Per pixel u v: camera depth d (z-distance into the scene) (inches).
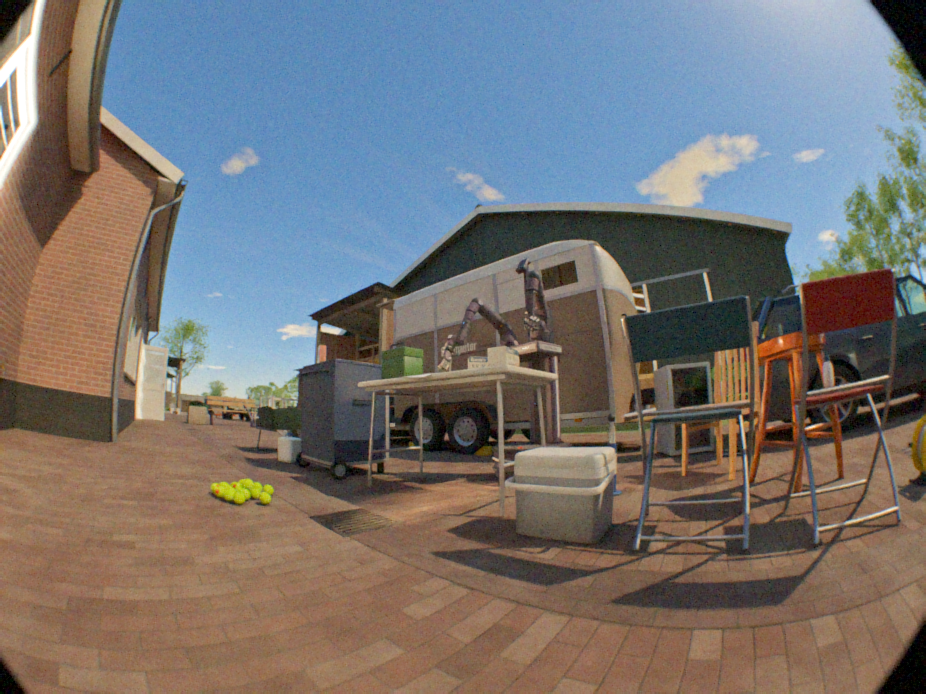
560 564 35.50
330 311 503.07
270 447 163.61
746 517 27.77
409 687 15.30
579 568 33.54
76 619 7.72
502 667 17.50
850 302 19.65
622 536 41.42
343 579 32.16
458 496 76.40
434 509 65.08
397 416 209.05
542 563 36.48
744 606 15.80
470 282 184.00
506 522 55.04
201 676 10.83
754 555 23.42
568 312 144.13
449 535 49.34
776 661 7.49
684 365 105.76
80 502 28.97
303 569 33.24
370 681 15.57
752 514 34.77
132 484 49.32
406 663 18.16
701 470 72.86
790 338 41.02
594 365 133.15
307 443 107.05
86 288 85.62
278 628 20.18
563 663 16.96
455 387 92.02
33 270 58.72
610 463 46.12
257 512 52.78
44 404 64.54
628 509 53.82
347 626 22.66
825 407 66.03
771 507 34.19
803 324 25.33
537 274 86.96
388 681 15.80
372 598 28.45
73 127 48.72
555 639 20.36
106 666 5.89
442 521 56.89
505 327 106.07
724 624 14.89
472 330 178.76
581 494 40.88
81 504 28.51
